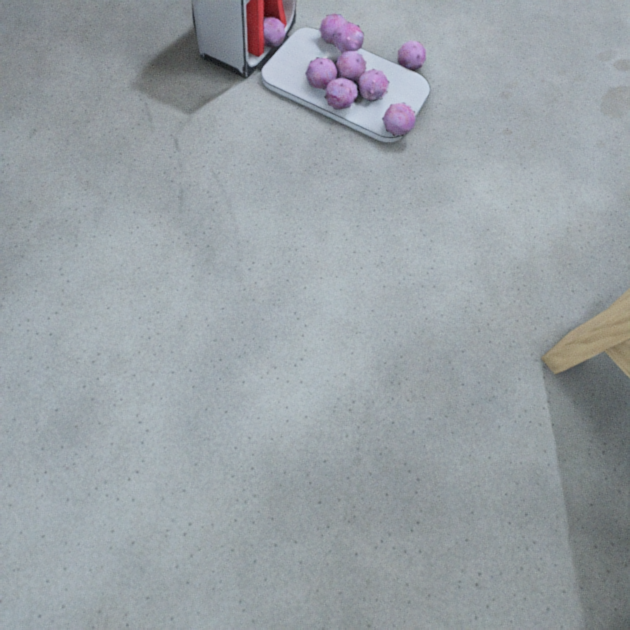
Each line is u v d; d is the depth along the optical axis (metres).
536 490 0.804
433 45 1.317
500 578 0.739
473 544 0.759
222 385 0.847
